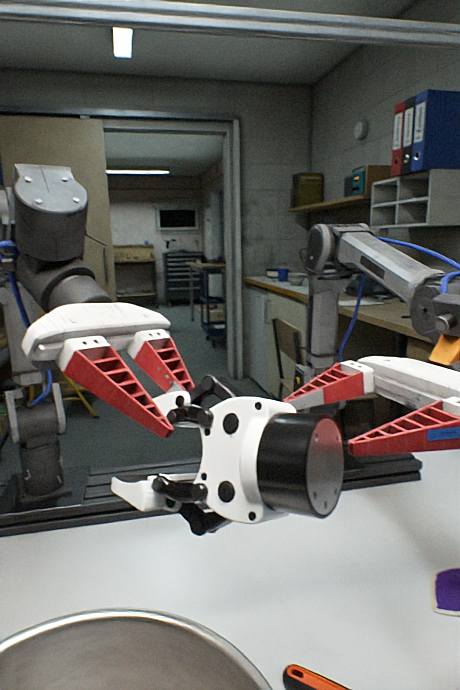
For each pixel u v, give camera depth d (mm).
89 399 3569
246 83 3502
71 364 351
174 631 394
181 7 698
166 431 350
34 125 3190
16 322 731
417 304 494
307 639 528
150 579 627
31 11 661
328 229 696
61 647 395
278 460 280
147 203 8440
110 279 3536
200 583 618
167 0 2294
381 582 612
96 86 3273
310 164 3754
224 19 719
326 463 296
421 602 577
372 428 2218
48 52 2885
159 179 8397
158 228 8615
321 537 707
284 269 3255
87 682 397
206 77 3389
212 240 7952
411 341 1587
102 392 352
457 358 404
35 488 745
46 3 668
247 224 3743
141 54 2947
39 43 2752
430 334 477
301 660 502
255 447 290
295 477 272
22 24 2510
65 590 610
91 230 3427
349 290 2423
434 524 732
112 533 728
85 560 667
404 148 2079
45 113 3203
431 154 1970
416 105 1976
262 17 725
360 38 766
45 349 341
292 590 602
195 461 875
